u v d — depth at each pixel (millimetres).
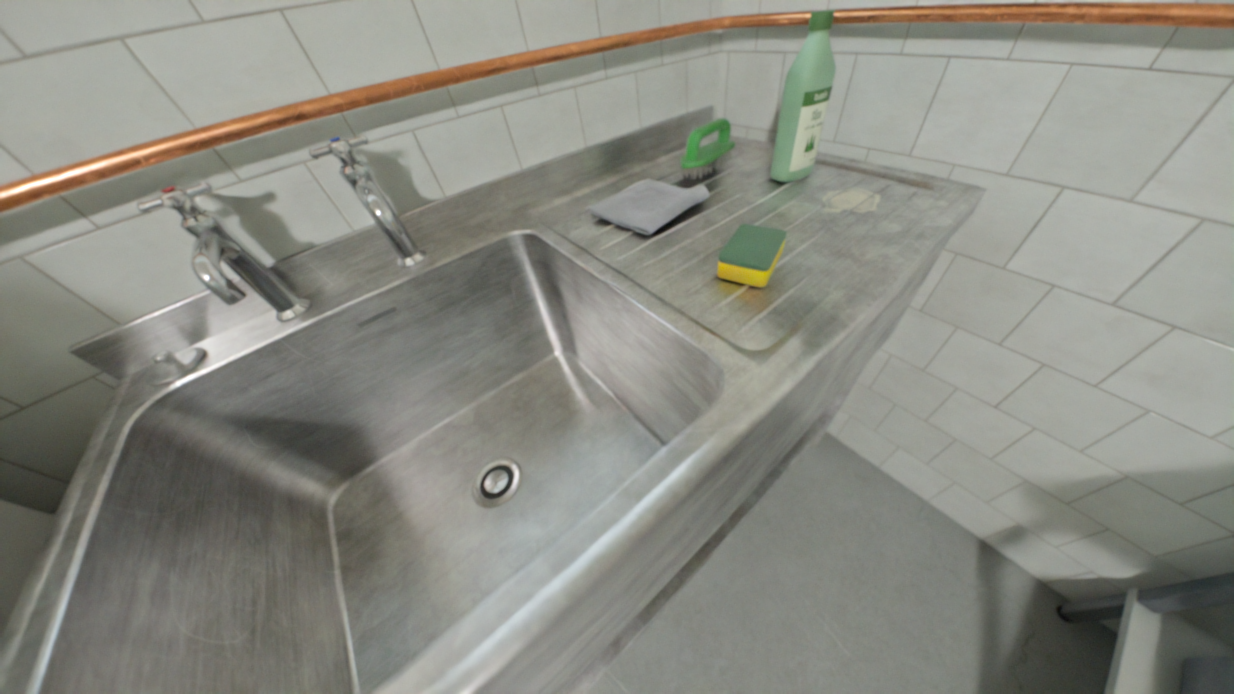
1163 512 574
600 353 626
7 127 287
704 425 288
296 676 353
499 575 482
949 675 741
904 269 404
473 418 683
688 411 453
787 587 901
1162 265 446
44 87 291
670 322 383
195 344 450
